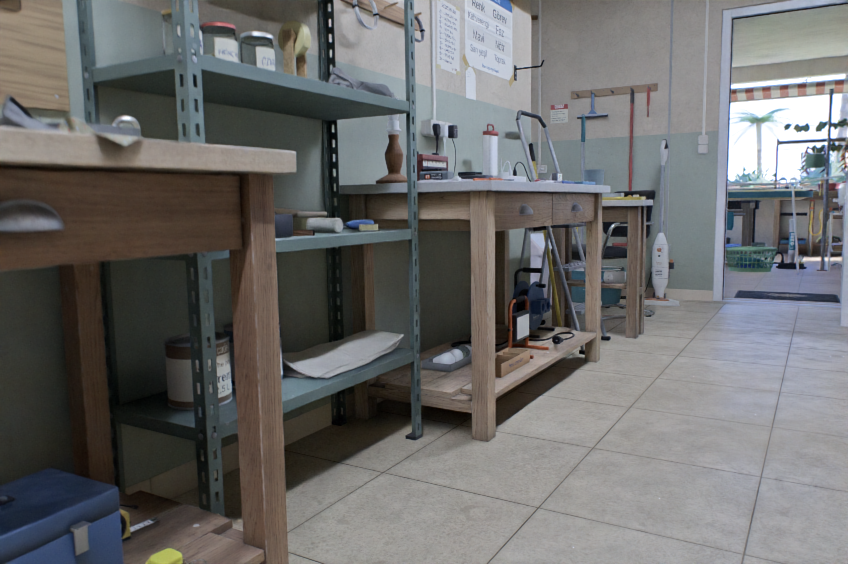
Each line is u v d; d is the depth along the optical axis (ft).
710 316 14.712
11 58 4.605
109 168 3.177
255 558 4.023
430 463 6.677
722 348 11.569
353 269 7.901
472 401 7.280
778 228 29.729
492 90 11.313
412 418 7.459
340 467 6.611
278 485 4.159
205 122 6.119
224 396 5.421
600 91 17.719
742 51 27.945
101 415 5.011
